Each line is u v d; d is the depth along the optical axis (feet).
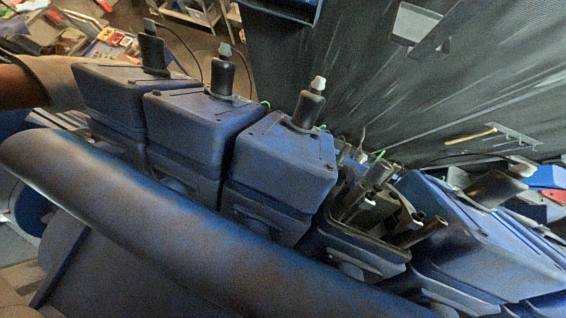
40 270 4.359
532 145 2.557
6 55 4.691
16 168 0.798
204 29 8.005
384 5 1.899
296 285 0.701
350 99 3.809
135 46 3.853
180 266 0.683
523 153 2.897
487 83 2.142
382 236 0.992
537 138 2.496
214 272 0.679
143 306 1.449
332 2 2.116
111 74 0.971
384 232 1.123
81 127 2.803
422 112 3.176
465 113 2.736
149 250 0.700
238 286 0.665
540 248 0.845
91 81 0.950
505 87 2.075
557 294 0.725
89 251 1.567
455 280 0.850
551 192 2.851
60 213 1.670
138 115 1.016
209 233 0.774
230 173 0.973
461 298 0.874
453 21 0.775
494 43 1.731
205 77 7.189
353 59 2.798
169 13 7.627
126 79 0.977
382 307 0.720
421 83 2.624
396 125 3.918
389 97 3.220
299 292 0.682
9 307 0.737
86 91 1.018
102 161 0.916
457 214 0.844
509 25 1.545
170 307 1.453
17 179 1.930
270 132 0.968
